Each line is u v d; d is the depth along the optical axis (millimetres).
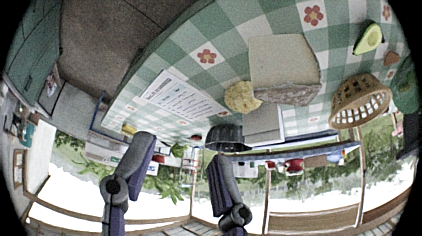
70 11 417
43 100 973
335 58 186
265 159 1722
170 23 463
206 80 350
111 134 2229
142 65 303
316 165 1435
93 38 831
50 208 665
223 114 533
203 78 343
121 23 770
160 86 387
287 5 134
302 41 165
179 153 1104
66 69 1148
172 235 2490
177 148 1139
